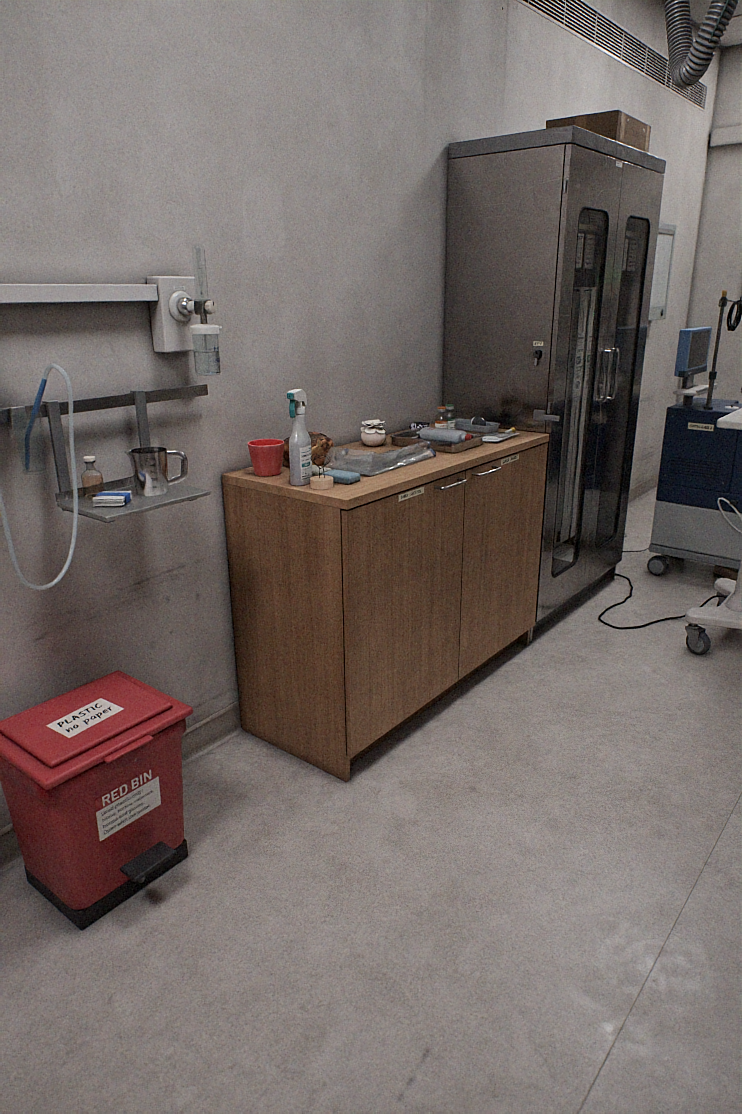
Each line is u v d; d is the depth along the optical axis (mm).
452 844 2009
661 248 4502
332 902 1821
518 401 2889
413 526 2232
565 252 2638
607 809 2139
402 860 1954
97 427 1902
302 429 2066
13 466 1753
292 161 2226
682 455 3616
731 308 3308
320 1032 1501
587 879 1885
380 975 1625
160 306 1913
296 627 2220
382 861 1951
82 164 1736
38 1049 1472
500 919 1767
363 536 2047
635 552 4238
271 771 2322
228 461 2268
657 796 2192
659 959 1658
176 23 1848
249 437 2316
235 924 1760
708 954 1669
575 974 1623
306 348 2431
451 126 2792
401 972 1632
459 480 2370
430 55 2617
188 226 1992
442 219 2865
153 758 1782
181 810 1908
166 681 2253
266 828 2075
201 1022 1524
